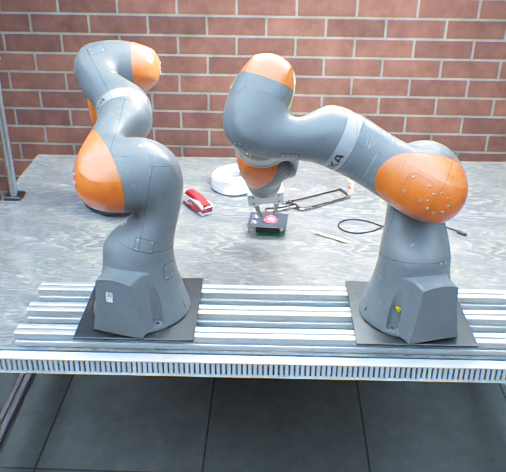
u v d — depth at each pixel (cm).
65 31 270.4
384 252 167.4
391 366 166.0
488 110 279.1
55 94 282.3
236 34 268.6
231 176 258.8
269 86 146.3
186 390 291.5
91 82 176.6
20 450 260.7
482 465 256.1
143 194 155.9
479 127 282.5
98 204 156.5
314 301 186.9
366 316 173.3
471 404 285.4
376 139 150.8
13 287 194.9
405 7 261.8
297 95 279.0
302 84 276.8
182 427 272.2
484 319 176.2
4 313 183.6
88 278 199.5
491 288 196.6
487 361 167.8
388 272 166.7
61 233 223.9
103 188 153.5
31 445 263.0
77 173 155.6
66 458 257.4
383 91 277.0
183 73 276.4
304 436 268.4
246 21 266.2
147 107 172.4
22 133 290.6
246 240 220.7
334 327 178.4
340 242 220.1
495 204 246.2
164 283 168.5
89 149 157.1
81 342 170.1
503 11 261.3
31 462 255.5
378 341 166.3
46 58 275.6
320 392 291.1
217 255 212.0
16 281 197.8
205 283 197.7
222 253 213.2
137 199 156.4
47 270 203.3
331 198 249.5
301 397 288.2
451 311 163.4
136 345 170.1
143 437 267.2
